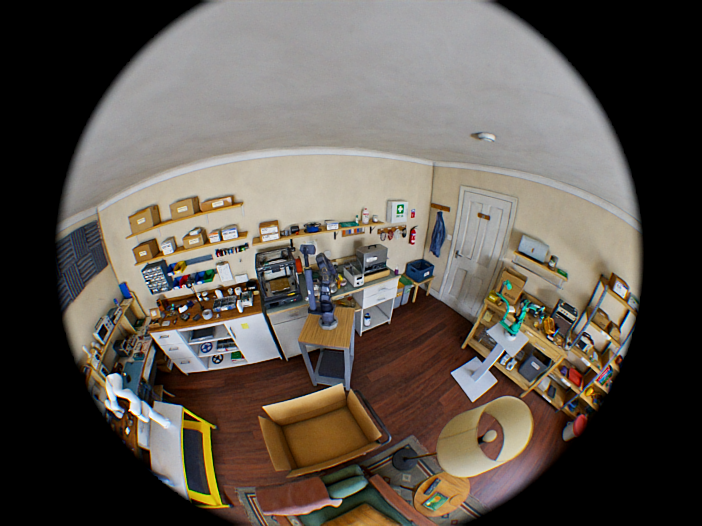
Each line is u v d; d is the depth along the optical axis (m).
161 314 1.208
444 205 2.589
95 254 0.535
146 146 0.369
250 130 0.798
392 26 0.133
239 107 0.462
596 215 0.515
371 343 2.273
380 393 1.587
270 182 1.677
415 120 0.748
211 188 1.398
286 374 1.784
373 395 1.570
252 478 0.524
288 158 1.657
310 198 1.947
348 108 0.652
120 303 0.921
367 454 0.940
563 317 0.854
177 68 0.101
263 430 0.523
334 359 1.789
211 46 0.099
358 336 2.396
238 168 1.461
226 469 0.508
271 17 0.085
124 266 1.000
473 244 2.259
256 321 1.600
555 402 0.575
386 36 0.169
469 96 0.352
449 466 0.245
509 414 0.316
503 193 1.647
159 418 0.381
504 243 1.780
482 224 2.052
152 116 0.208
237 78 0.266
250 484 0.448
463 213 2.304
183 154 0.798
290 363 1.938
